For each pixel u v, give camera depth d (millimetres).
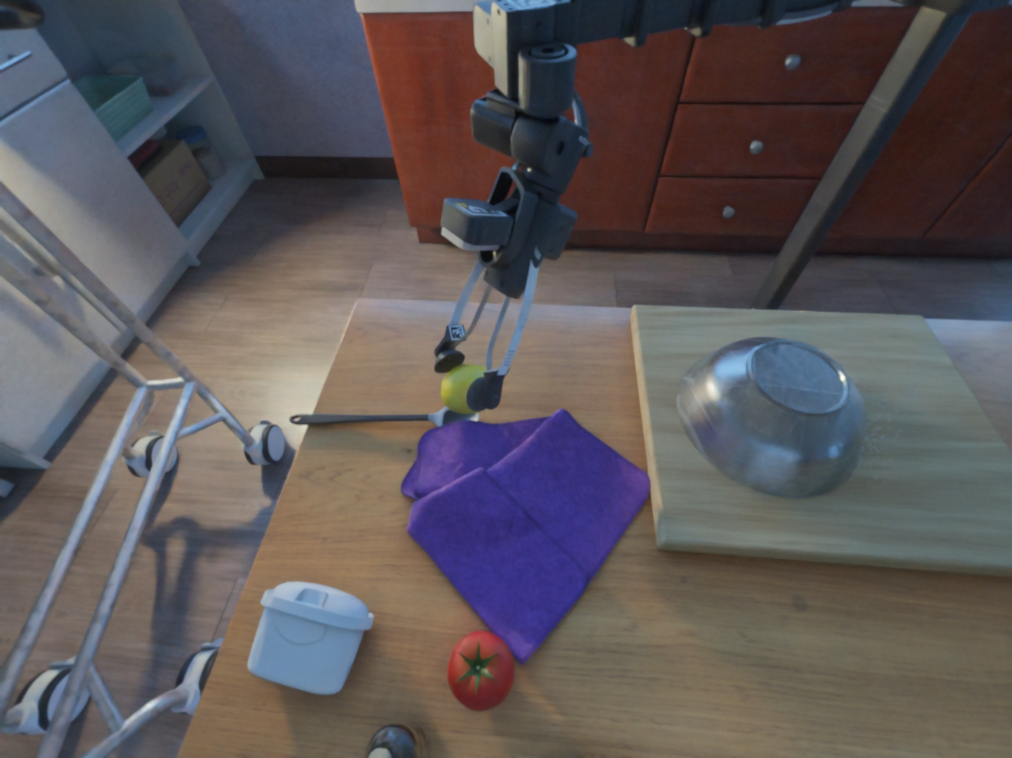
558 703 398
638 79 1200
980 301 1504
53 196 1199
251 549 1089
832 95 1192
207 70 1749
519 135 378
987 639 416
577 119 437
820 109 1222
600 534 482
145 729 886
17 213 693
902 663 407
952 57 1104
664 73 1183
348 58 1695
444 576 464
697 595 446
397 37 1168
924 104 1191
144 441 1163
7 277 780
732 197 1447
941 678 400
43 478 1220
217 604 1018
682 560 466
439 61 1204
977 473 483
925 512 460
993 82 1139
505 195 429
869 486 478
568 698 399
